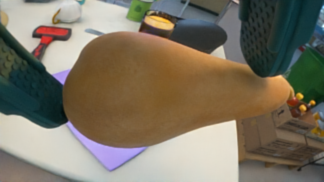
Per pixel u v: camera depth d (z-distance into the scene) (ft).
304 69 4.593
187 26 2.022
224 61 0.283
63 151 0.829
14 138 0.763
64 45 1.374
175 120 0.229
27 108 0.200
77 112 0.217
